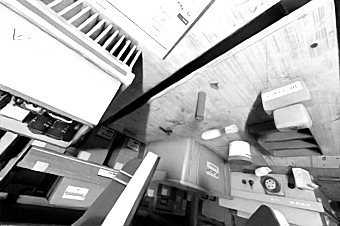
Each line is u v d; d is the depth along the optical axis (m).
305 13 0.148
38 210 0.682
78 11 0.191
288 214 0.601
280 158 0.510
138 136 0.653
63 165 0.522
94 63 0.169
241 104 0.297
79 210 0.854
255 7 0.153
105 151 0.625
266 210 0.062
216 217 1.277
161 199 2.428
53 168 0.502
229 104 0.306
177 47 0.214
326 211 0.572
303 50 0.180
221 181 0.595
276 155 0.438
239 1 0.151
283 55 0.190
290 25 0.160
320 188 0.758
